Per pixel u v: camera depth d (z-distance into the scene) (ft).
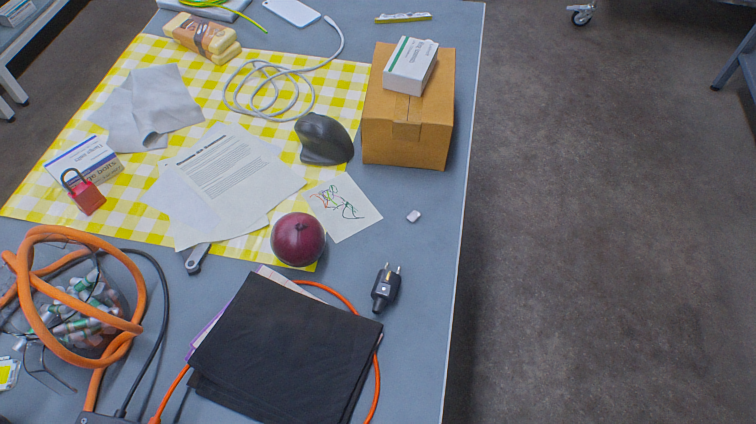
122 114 2.894
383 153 2.632
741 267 5.261
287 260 2.196
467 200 5.777
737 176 6.005
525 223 5.589
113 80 3.117
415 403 1.983
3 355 2.092
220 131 2.857
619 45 7.526
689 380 4.559
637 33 7.708
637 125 6.514
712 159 6.166
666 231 5.530
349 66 3.218
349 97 3.040
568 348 4.737
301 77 3.141
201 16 3.540
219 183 2.623
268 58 3.265
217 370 2.021
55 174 2.483
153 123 2.798
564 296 5.058
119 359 2.038
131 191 2.605
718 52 7.437
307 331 2.130
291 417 1.924
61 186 2.570
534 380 4.558
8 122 6.511
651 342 4.773
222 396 1.980
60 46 7.480
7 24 6.799
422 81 2.447
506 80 7.036
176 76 3.117
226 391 1.989
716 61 7.310
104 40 7.568
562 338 4.796
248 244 2.418
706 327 4.863
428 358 2.091
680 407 4.418
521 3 8.183
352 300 2.247
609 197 5.809
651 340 4.785
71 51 7.408
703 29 7.781
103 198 2.537
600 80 7.044
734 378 4.570
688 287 5.121
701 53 7.421
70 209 2.539
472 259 5.312
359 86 3.103
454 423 4.338
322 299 2.250
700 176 6.003
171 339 2.137
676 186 5.910
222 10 3.481
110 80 3.117
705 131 6.454
